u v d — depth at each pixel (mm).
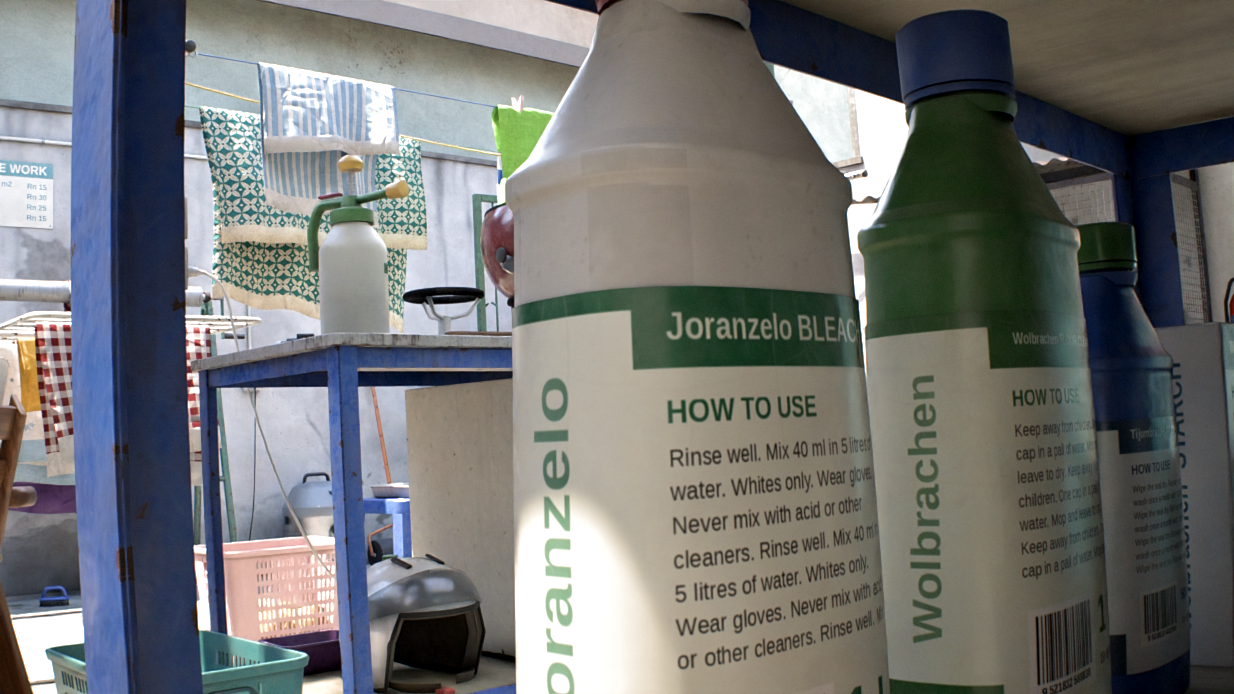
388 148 3419
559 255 250
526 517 256
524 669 255
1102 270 456
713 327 243
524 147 3855
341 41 6908
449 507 2327
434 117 7334
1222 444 495
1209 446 500
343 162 2013
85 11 324
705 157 245
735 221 249
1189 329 507
